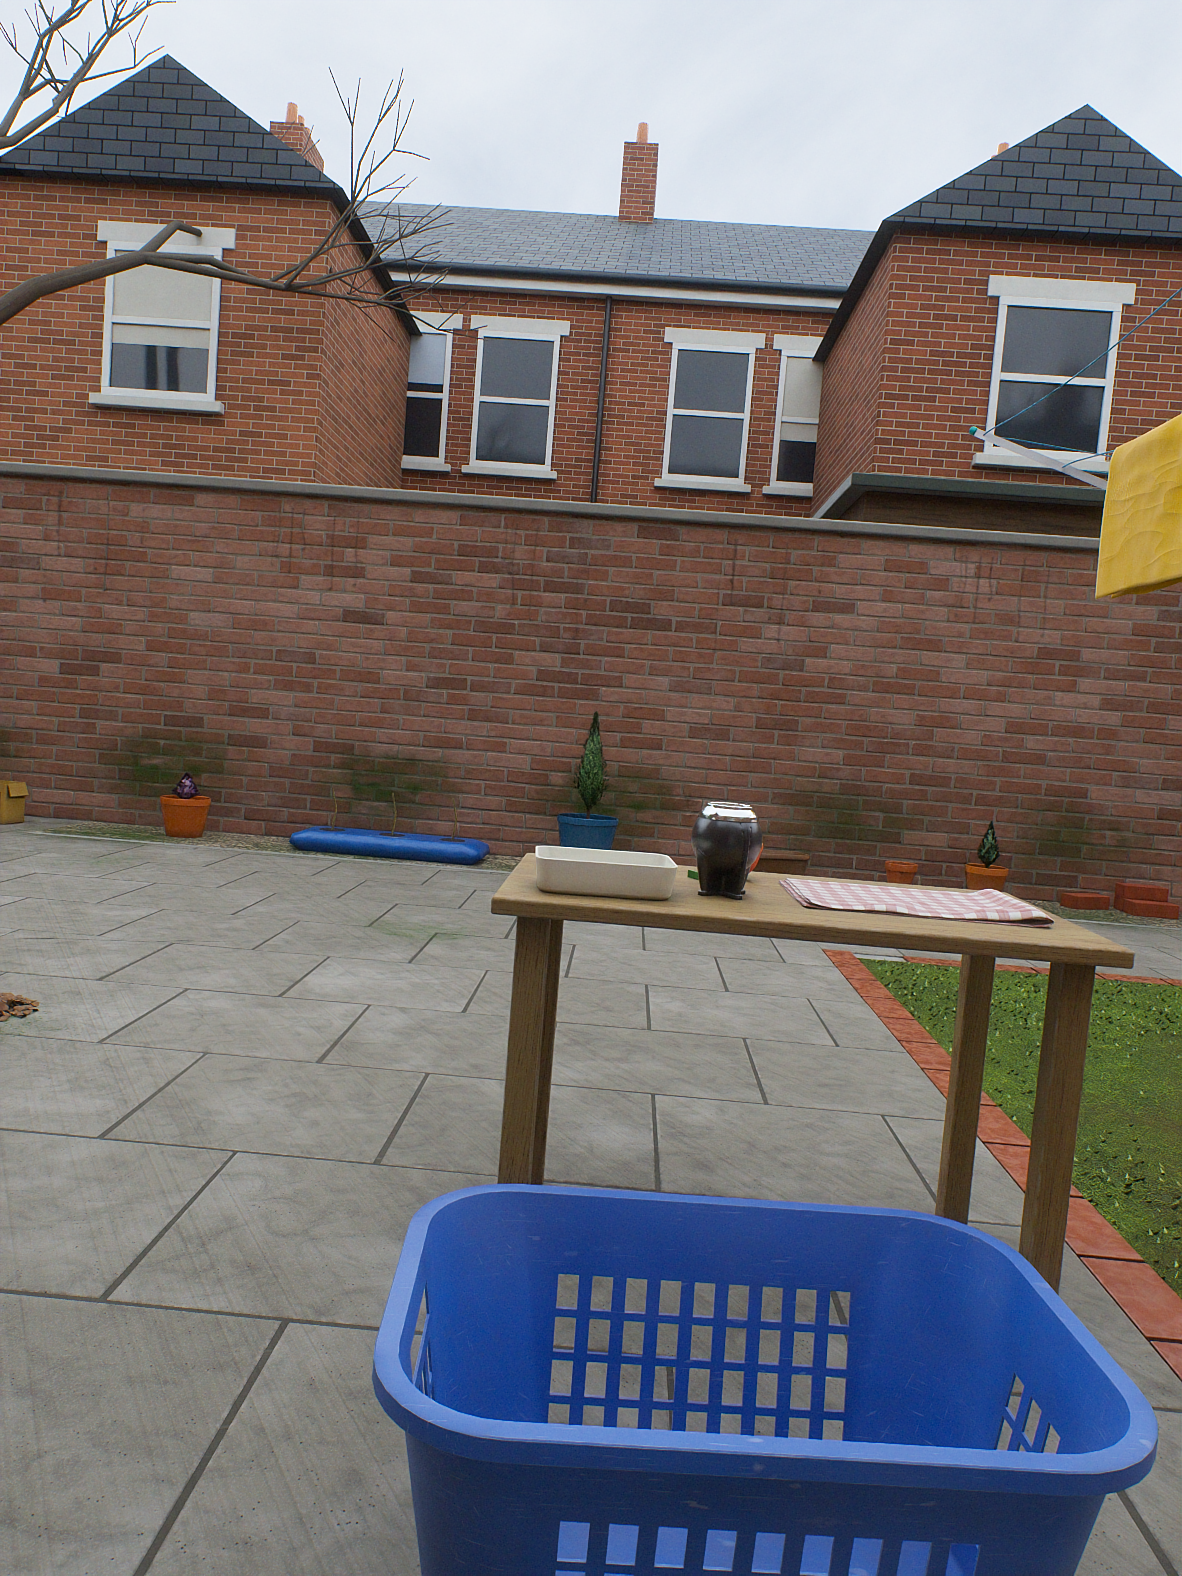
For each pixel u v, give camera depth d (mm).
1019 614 5420
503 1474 742
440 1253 1028
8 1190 1578
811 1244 1093
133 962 2920
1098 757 5448
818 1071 2432
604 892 1362
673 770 5550
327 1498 1020
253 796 5659
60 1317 1275
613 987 3047
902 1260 1094
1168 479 2343
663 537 5471
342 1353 1248
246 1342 1255
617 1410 1075
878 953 3825
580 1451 719
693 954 3573
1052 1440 1191
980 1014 1661
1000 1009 3141
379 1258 1467
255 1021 2477
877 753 5500
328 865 4853
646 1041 2559
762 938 3932
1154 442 2409
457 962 3205
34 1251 1417
